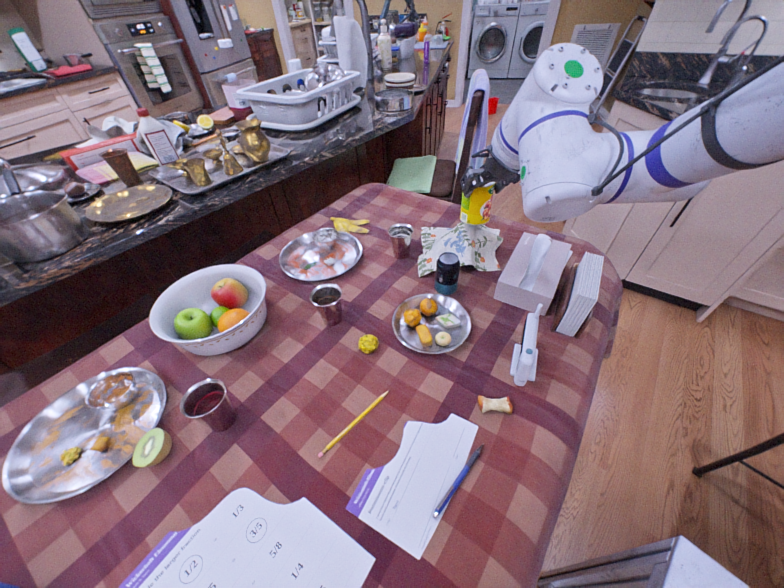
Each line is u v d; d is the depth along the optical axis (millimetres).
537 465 507
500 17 5081
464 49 4094
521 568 426
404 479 508
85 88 2379
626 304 1752
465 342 695
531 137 460
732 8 1380
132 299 1051
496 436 549
